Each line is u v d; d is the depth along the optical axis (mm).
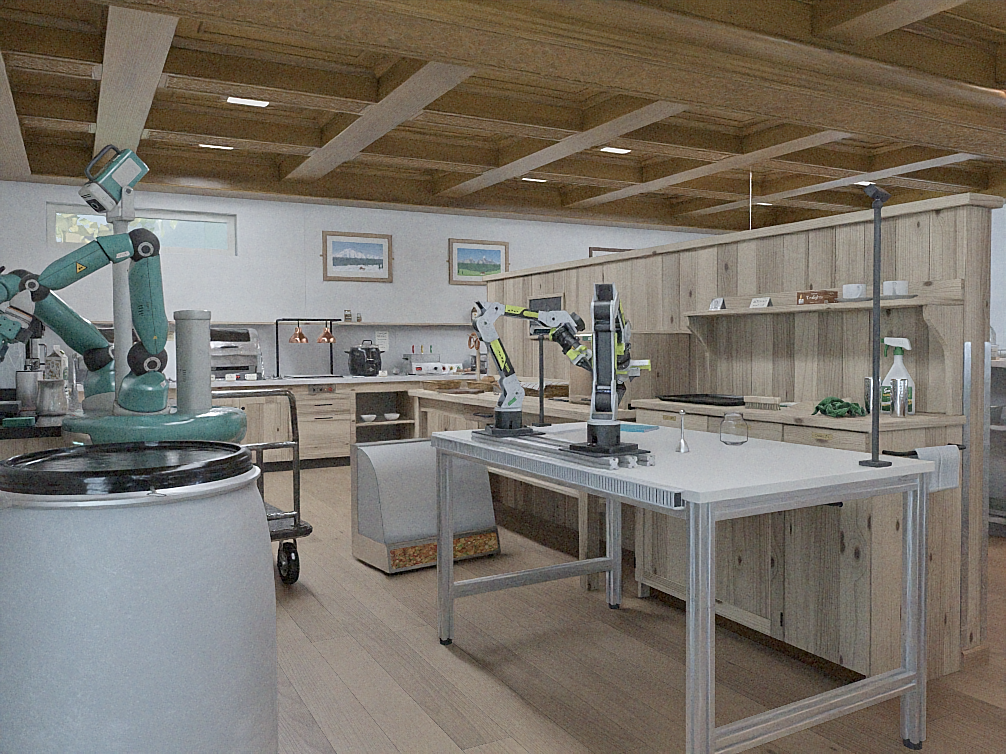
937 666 2730
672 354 3903
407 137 6572
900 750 2254
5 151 5754
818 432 2703
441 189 8089
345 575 4003
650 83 4133
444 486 3045
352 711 2518
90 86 5293
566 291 4958
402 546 4024
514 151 6749
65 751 1217
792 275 3402
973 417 2787
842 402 2799
